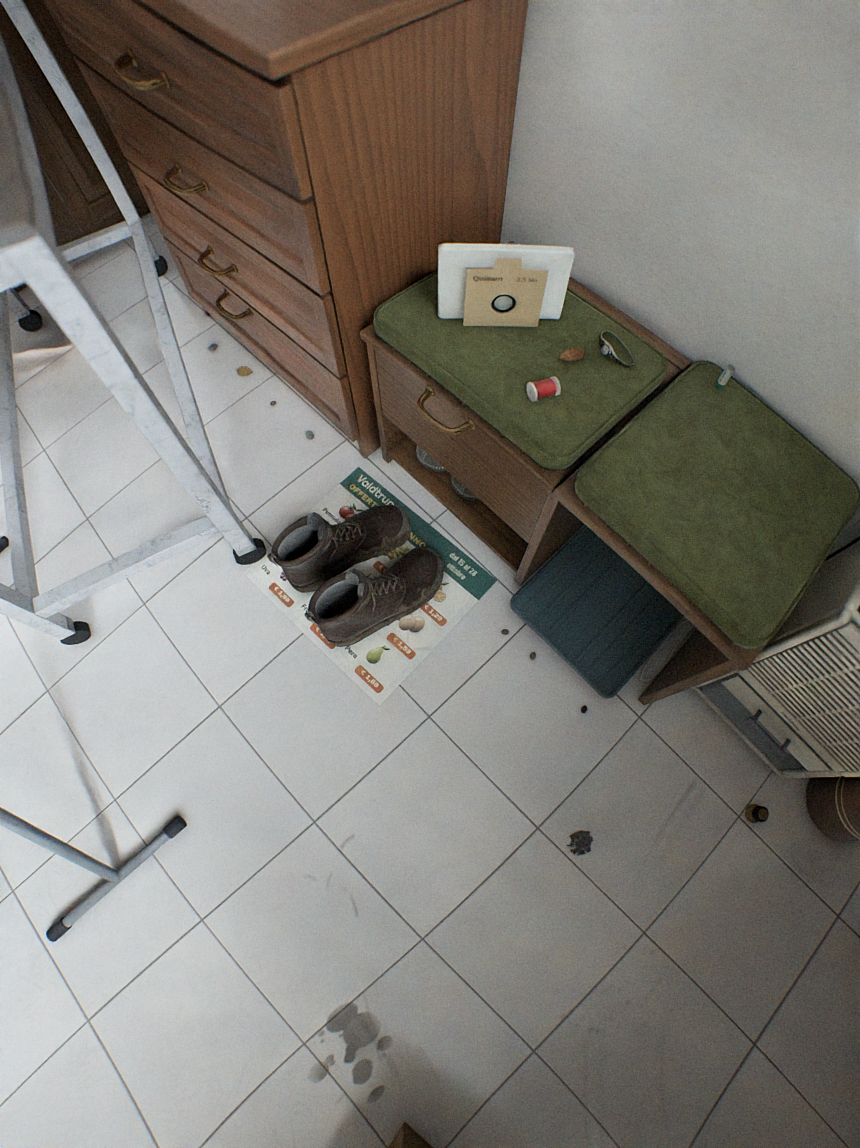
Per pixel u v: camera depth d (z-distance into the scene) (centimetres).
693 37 52.5
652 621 110.5
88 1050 83.0
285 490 123.5
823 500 70.7
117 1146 78.4
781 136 52.6
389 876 95.2
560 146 74.0
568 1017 85.2
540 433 74.0
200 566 117.2
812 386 70.9
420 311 82.8
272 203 68.4
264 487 123.9
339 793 100.6
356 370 99.1
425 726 105.1
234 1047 83.5
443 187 77.2
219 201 81.6
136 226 132.2
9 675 108.3
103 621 112.8
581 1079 81.3
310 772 102.0
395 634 111.5
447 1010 86.2
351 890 94.2
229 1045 83.7
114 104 84.8
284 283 85.4
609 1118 79.2
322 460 126.2
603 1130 78.6
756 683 85.0
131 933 90.3
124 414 132.8
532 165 80.5
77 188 141.0
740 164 57.5
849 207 52.4
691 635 109.7
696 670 82.7
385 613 106.5
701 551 67.8
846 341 62.3
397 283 88.3
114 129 91.2
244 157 64.4
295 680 108.3
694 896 92.3
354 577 95.2
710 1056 82.1
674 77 56.1
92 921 90.9
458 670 108.9
